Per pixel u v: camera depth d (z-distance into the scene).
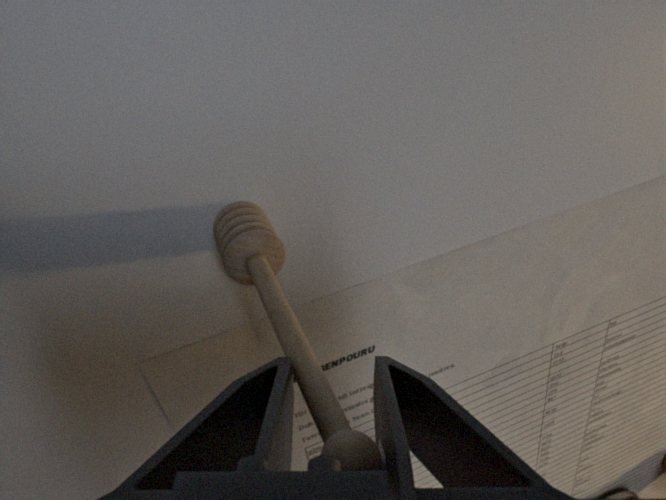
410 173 0.194
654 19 0.199
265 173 0.173
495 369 0.279
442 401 0.098
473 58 0.179
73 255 0.163
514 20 0.177
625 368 0.330
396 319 0.231
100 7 0.133
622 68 0.205
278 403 0.093
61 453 0.202
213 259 0.182
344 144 0.178
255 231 0.155
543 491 0.082
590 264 0.262
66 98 0.141
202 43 0.146
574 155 0.220
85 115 0.144
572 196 0.232
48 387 0.185
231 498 0.051
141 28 0.139
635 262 0.275
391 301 0.224
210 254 0.181
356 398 0.249
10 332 0.169
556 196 0.229
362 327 0.226
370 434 0.268
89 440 0.204
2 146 0.141
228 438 0.103
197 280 0.184
